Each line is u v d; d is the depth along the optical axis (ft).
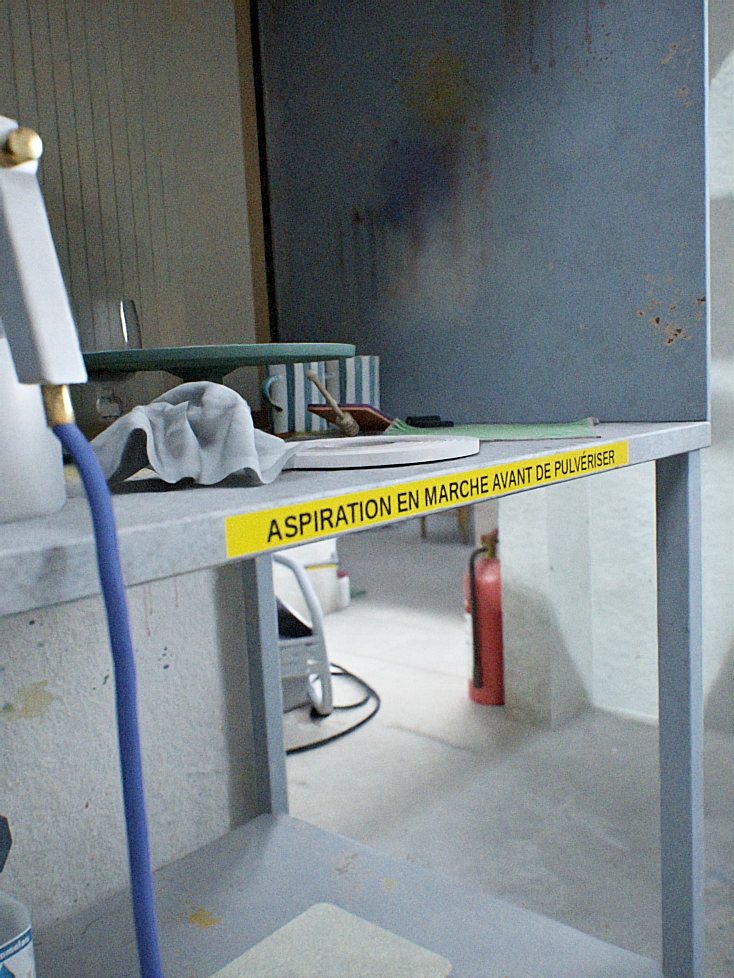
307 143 4.421
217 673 4.990
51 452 1.584
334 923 3.997
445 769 7.311
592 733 7.886
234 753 5.107
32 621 4.129
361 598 13.342
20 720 4.101
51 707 4.218
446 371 4.032
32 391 1.531
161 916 4.132
